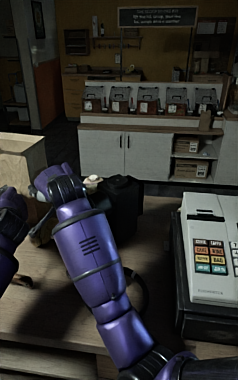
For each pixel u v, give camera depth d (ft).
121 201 2.966
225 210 2.725
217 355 2.154
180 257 2.609
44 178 2.813
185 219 2.748
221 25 15.583
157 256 3.096
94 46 16.906
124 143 9.628
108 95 10.299
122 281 1.985
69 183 2.159
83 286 1.924
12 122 16.310
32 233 2.276
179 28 16.041
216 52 16.045
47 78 16.061
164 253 3.136
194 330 2.168
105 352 2.257
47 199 2.734
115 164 10.094
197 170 10.030
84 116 9.807
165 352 1.854
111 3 15.925
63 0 16.210
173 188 10.299
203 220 2.626
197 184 10.291
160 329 2.344
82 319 2.431
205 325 2.117
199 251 2.358
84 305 2.554
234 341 2.162
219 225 2.552
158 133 9.258
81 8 16.278
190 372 1.474
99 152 9.946
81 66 17.167
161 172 9.976
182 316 2.173
